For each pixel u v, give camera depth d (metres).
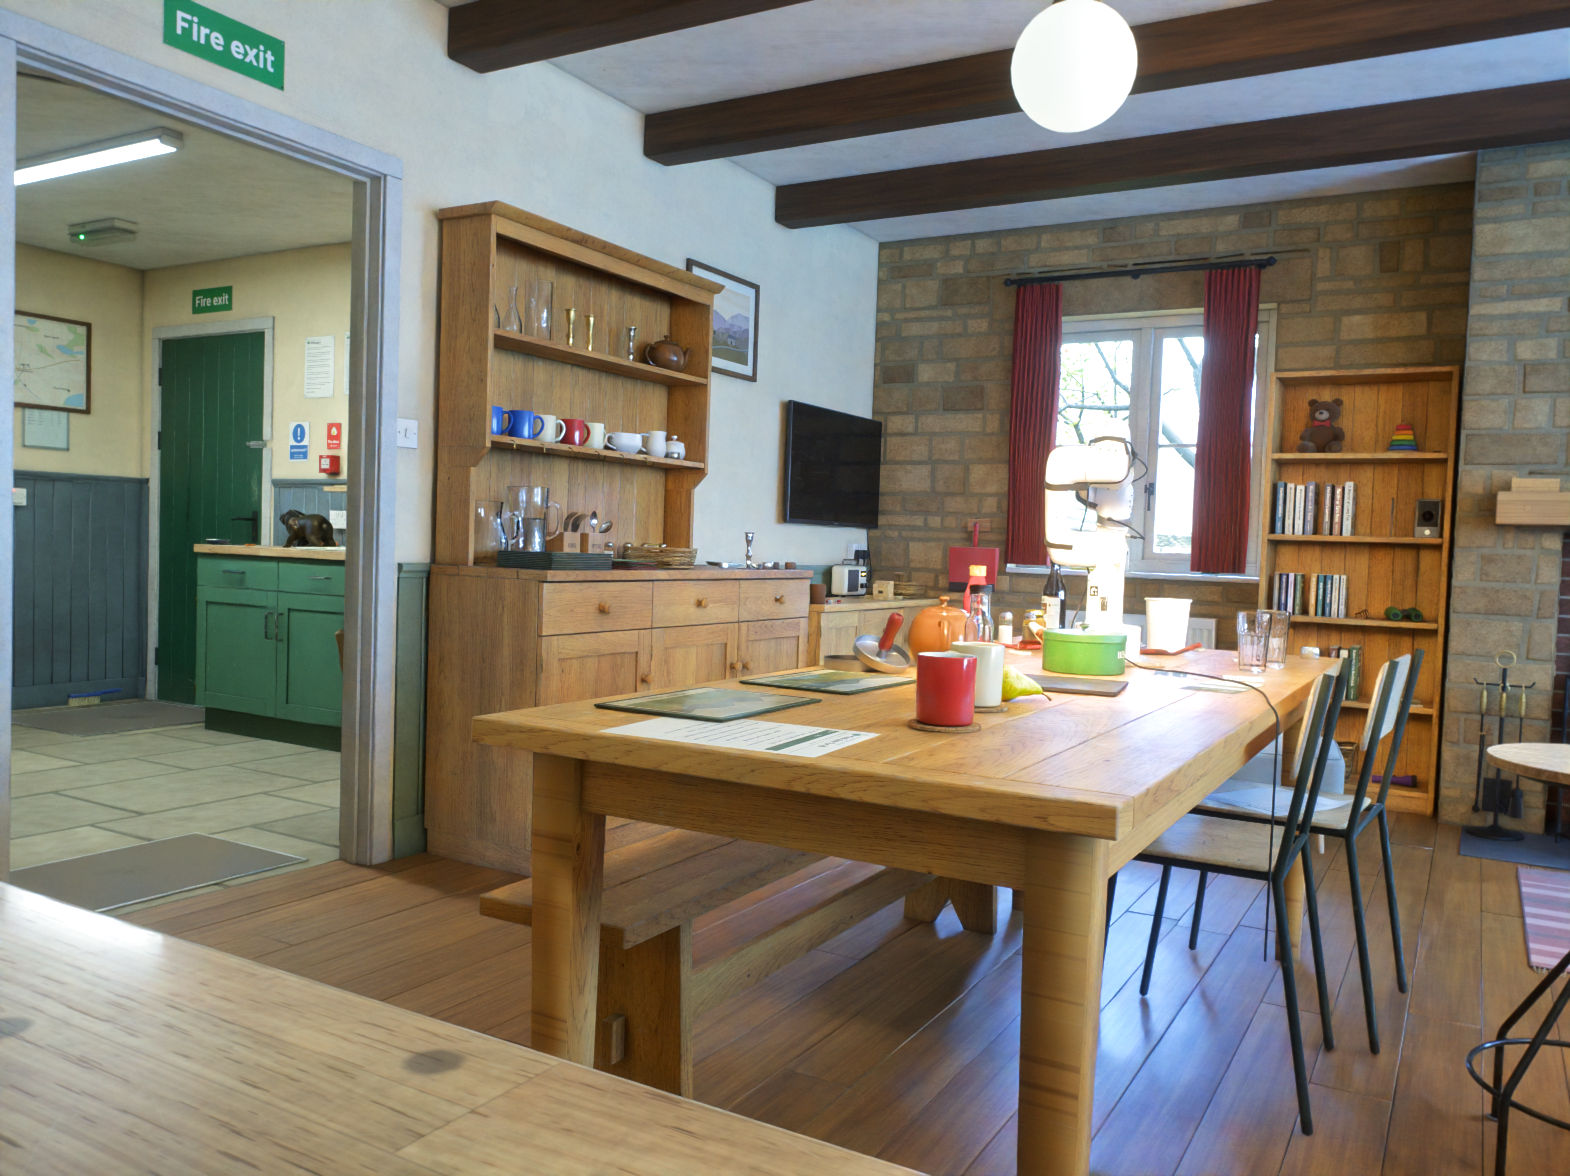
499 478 3.922
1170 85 3.687
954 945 3.052
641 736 1.470
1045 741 1.544
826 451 5.791
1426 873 3.944
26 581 6.259
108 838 3.797
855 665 2.316
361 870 3.533
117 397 6.630
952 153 4.860
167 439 6.639
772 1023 2.516
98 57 2.763
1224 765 1.974
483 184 3.848
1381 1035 2.567
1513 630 4.583
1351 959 3.056
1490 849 4.283
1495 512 4.595
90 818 4.042
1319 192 5.200
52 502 6.352
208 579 5.745
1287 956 2.105
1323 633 5.267
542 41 3.536
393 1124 0.205
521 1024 2.463
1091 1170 1.960
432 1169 0.191
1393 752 2.814
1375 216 5.150
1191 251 5.530
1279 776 4.145
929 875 3.045
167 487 6.647
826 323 5.873
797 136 4.269
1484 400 4.615
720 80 4.178
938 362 6.167
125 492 6.690
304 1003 0.256
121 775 4.739
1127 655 2.658
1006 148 4.777
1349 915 3.434
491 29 3.592
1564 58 3.754
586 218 4.290
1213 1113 2.177
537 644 3.493
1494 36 3.268
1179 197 5.344
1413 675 2.788
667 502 4.713
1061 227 5.834
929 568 6.214
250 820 4.089
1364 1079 2.344
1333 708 2.454
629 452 4.315
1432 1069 2.403
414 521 3.673
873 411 6.353
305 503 6.067
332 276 5.945
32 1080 0.216
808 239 5.677
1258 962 3.008
